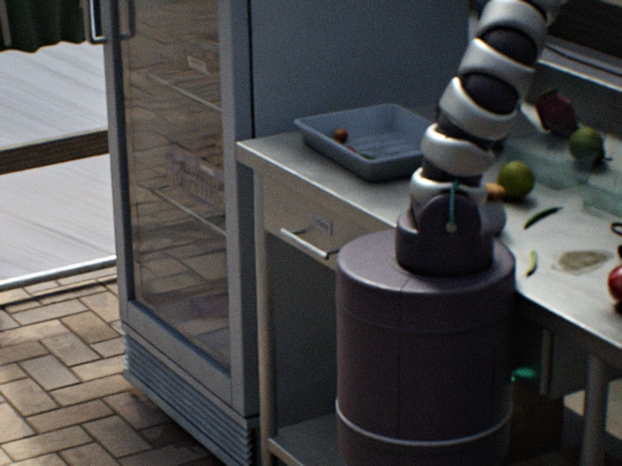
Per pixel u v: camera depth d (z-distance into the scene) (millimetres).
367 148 3323
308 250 3279
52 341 4757
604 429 2564
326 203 3124
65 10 4717
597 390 2532
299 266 3734
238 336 3742
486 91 2495
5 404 4394
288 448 3579
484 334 2577
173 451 4106
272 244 3467
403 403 2611
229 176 3614
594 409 2545
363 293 2586
